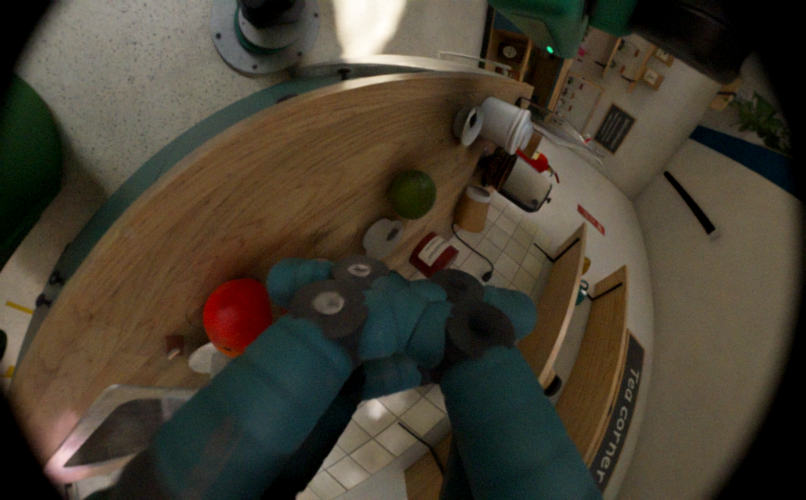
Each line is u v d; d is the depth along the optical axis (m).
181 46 0.190
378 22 0.625
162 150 0.290
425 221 0.440
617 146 1.001
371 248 0.280
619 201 1.072
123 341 0.053
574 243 0.562
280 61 0.504
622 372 0.331
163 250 0.078
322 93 0.120
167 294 0.091
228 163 0.095
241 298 0.123
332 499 0.220
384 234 0.282
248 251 0.151
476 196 0.478
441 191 0.400
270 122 0.101
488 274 0.621
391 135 0.196
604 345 0.345
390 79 0.148
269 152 0.115
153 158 0.268
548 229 0.813
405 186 0.225
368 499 0.233
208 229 0.107
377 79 0.149
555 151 1.430
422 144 0.247
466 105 0.252
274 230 0.164
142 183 0.170
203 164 0.080
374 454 0.334
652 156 0.681
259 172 0.119
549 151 1.397
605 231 0.823
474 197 0.482
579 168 1.302
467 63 1.295
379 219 0.293
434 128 0.240
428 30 0.818
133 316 0.062
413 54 0.935
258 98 0.357
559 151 1.455
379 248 0.298
